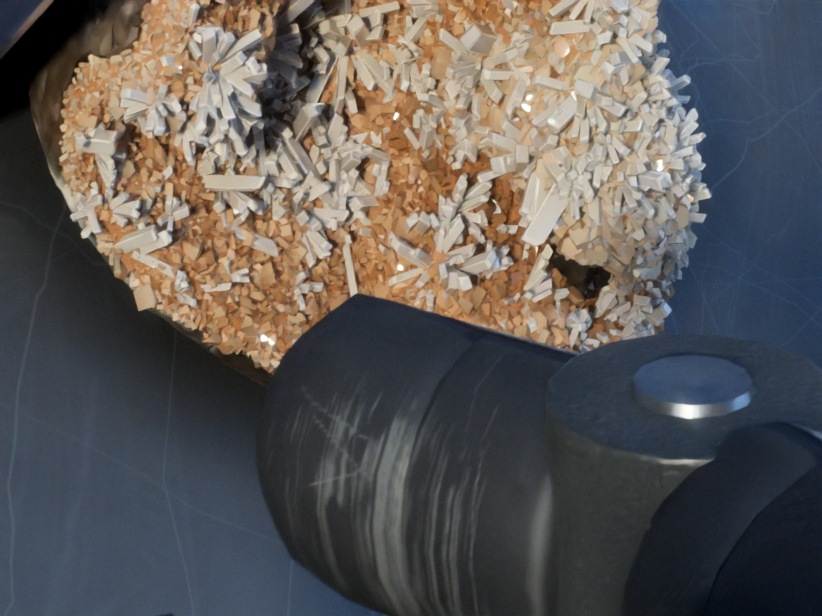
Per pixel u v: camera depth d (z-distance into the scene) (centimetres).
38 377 25.3
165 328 27.0
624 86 26.9
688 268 35.8
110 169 24.9
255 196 27.1
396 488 11.1
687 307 35.4
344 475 11.3
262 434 11.9
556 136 27.0
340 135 27.9
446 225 27.5
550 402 10.5
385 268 27.8
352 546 11.4
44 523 24.6
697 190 30.0
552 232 28.1
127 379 26.3
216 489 26.7
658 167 28.2
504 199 28.5
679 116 28.7
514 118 27.4
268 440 11.7
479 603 10.8
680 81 30.3
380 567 11.3
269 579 26.8
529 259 28.4
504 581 10.6
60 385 25.5
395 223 27.6
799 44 41.2
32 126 26.5
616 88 26.6
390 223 27.7
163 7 24.3
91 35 24.6
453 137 28.0
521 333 27.7
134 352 26.5
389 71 27.9
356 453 11.2
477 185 28.0
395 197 27.8
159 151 25.7
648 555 9.7
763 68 39.9
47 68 25.1
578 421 10.2
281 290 26.7
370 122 28.3
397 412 11.1
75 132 24.9
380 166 27.8
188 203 26.1
